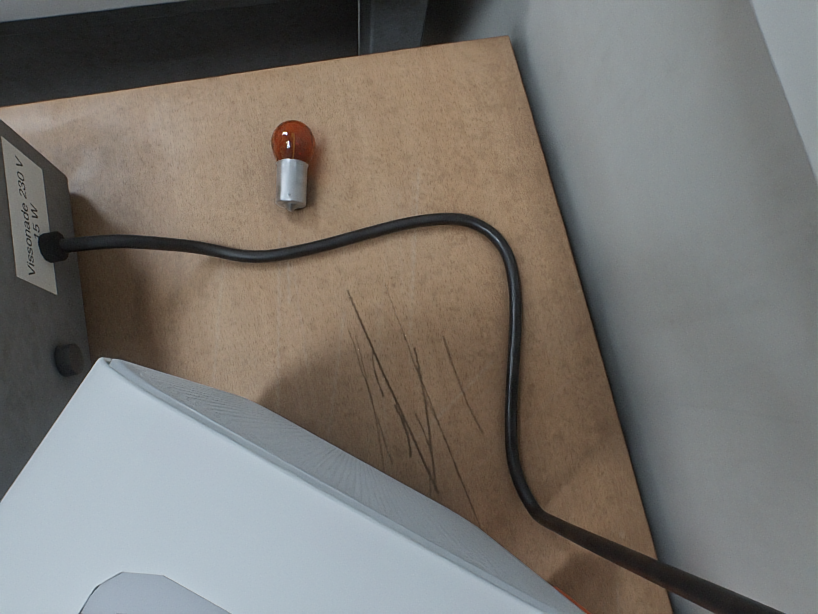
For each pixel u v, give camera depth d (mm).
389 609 99
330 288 295
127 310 284
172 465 101
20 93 437
